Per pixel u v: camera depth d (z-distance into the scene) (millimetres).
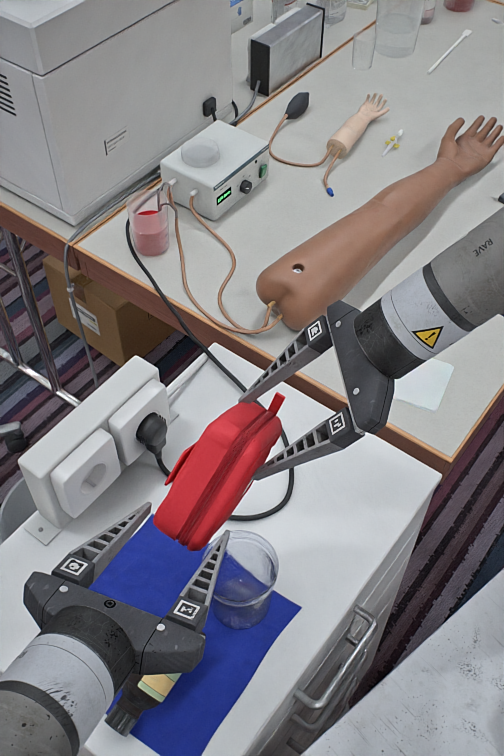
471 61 1780
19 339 2234
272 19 1832
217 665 859
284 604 903
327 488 1002
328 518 975
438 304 577
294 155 1551
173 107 1462
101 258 1362
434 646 918
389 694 883
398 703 877
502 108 1659
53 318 2286
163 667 503
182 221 1424
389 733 857
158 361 2183
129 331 2072
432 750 846
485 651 914
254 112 1647
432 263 588
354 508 984
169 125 1478
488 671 900
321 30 1733
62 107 1236
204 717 824
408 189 1356
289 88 1706
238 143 1432
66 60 1195
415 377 1190
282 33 1634
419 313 584
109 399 934
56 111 1229
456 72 1750
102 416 919
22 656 457
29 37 1129
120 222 1422
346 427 619
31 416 2063
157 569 931
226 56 1518
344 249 1234
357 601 959
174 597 909
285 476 1013
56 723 421
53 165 1310
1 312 1970
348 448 1041
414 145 1574
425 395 1168
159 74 1385
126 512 980
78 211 1390
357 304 1293
